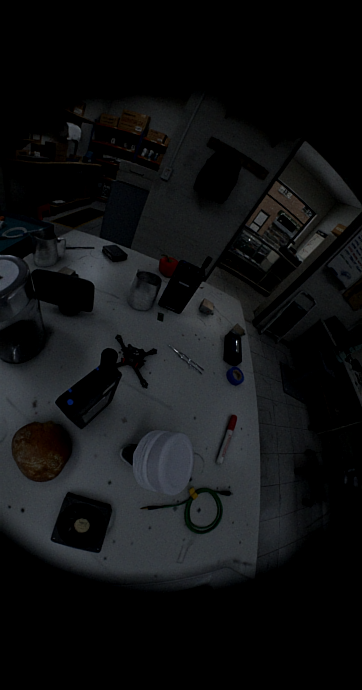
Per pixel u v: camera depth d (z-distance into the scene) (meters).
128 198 1.419
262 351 2.092
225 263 3.188
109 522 0.185
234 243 2.733
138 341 0.431
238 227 1.408
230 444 0.361
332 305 1.788
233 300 0.788
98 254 0.578
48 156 1.307
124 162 1.133
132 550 0.164
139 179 1.263
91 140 2.078
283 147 0.762
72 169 1.760
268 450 1.254
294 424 1.575
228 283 2.877
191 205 1.325
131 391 0.349
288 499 1.000
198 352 0.494
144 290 0.434
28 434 0.185
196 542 0.200
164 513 0.224
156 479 0.170
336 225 2.467
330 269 1.380
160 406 0.356
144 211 1.422
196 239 1.589
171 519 0.220
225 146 0.863
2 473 0.159
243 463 0.340
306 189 2.512
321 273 1.522
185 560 0.172
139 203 1.456
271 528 0.802
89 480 0.217
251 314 2.559
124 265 0.598
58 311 0.379
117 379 0.196
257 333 2.298
